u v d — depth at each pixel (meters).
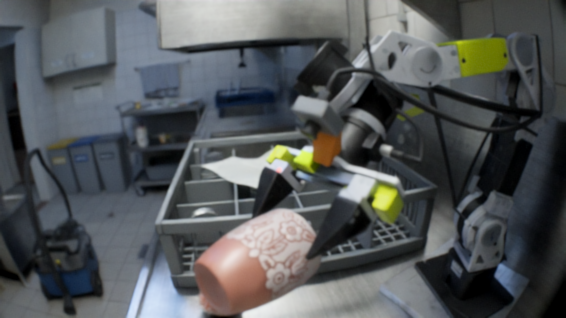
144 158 3.328
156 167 2.860
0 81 2.827
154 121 3.237
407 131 0.791
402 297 0.387
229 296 0.209
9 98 5.035
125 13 2.866
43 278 1.222
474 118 0.505
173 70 3.044
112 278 1.608
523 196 0.368
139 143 2.817
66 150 2.739
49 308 1.204
